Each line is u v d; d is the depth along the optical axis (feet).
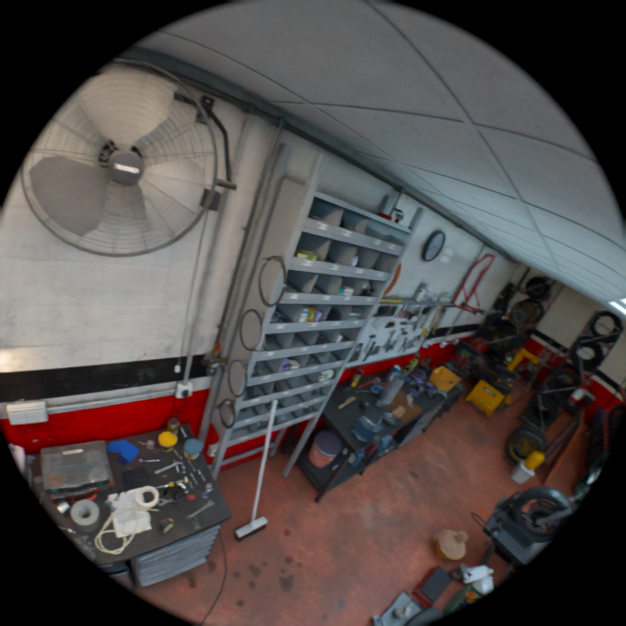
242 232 4.547
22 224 2.694
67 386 4.067
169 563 4.576
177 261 4.162
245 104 3.351
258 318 4.467
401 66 1.479
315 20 1.277
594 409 22.179
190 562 5.132
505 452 14.522
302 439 8.263
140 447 5.307
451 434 14.353
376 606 6.297
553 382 18.745
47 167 2.129
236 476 8.443
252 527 6.937
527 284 18.618
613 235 2.292
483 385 17.314
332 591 6.409
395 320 9.608
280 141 4.071
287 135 4.079
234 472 8.535
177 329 4.802
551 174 1.951
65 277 3.316
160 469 5.060
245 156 3.901
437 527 9.121
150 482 4.805
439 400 11.273
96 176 2.332
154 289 4.175
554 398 18.038
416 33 1.081
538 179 2.217
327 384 7.147
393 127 2.733
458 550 7.670
